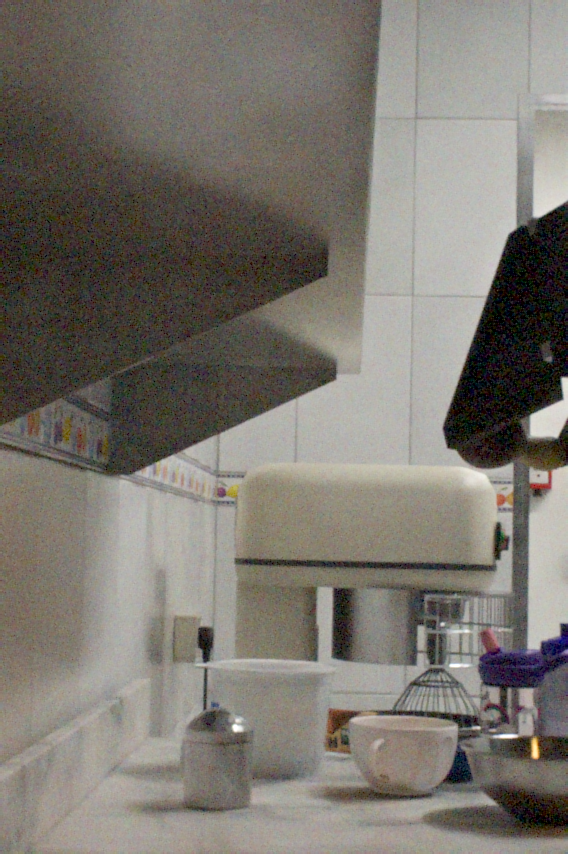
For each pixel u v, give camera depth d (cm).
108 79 72.0
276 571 229.3
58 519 156.8
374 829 144.1
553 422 512.0
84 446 170.8
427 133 344.1
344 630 232.5
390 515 229.2
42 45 67.3
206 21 63.6
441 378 339.5
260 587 232.0
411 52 345.8
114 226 105.9
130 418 188.2
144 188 94.2
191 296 115.1
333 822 147.2
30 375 115.1
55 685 157.0
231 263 115.2
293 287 114.8
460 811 155.1
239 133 81.0
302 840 137.9
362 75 70.4
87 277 115.6
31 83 73.0
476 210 342.2
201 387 188.1
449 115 344.2
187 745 154.6
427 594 224.5
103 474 185.6
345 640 232.1
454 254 341.6
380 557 228.7
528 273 65.3
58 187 94.5
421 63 345.5
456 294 340.9
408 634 225.9
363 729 162.8
